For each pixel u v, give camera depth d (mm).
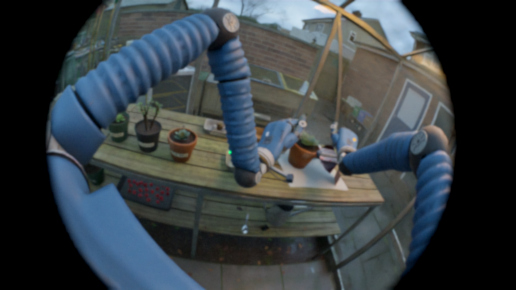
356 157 496
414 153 214
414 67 2642
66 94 136
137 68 221
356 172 511
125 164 567
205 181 644
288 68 2737
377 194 883
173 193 973
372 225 1720
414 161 216
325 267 1190
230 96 423
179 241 1108
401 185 2810
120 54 208
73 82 1044
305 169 888
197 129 900
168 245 1047
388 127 3722
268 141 631
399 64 879
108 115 209
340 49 849
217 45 361
